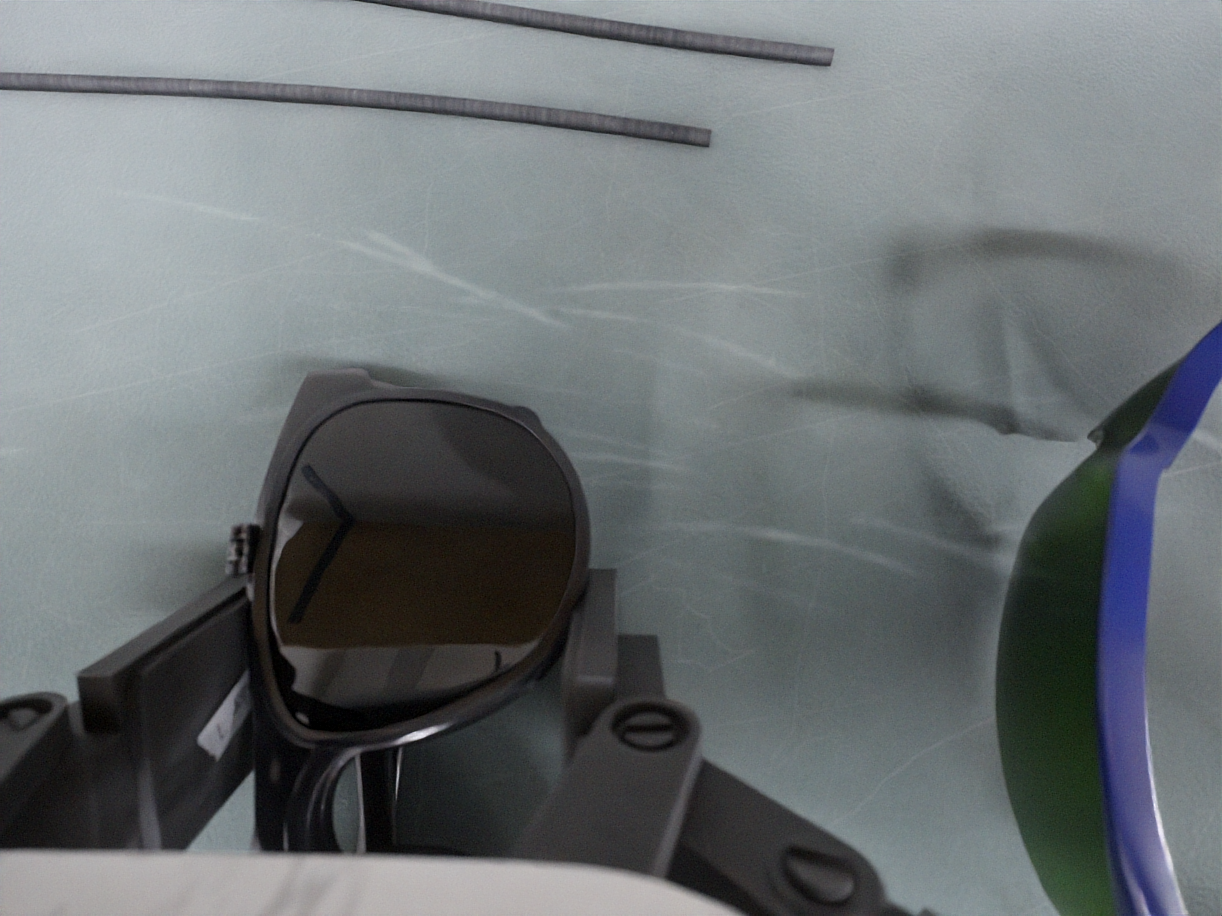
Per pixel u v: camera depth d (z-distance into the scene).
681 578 0.134
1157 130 0.163
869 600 0.131
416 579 0.103
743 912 0.058
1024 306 0.150
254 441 0.145
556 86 0.172
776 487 0.139
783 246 0.156
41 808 0.074
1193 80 0.167
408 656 0.098
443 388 0.147
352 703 0.096
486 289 0.155
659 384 0.146
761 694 0.127
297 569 0.105
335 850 0.095
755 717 0.125
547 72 0.174
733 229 0.158
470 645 0.099
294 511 0.111
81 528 0.140
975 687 0.126
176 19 0.183
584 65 0.174
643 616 0.132
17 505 0.142
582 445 0.143
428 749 0.125
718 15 0.178
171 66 0.177
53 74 0.172
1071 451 0.139
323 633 0.100
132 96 0.175
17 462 0.145
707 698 0.127
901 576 0.133
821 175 0.162
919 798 0.121
